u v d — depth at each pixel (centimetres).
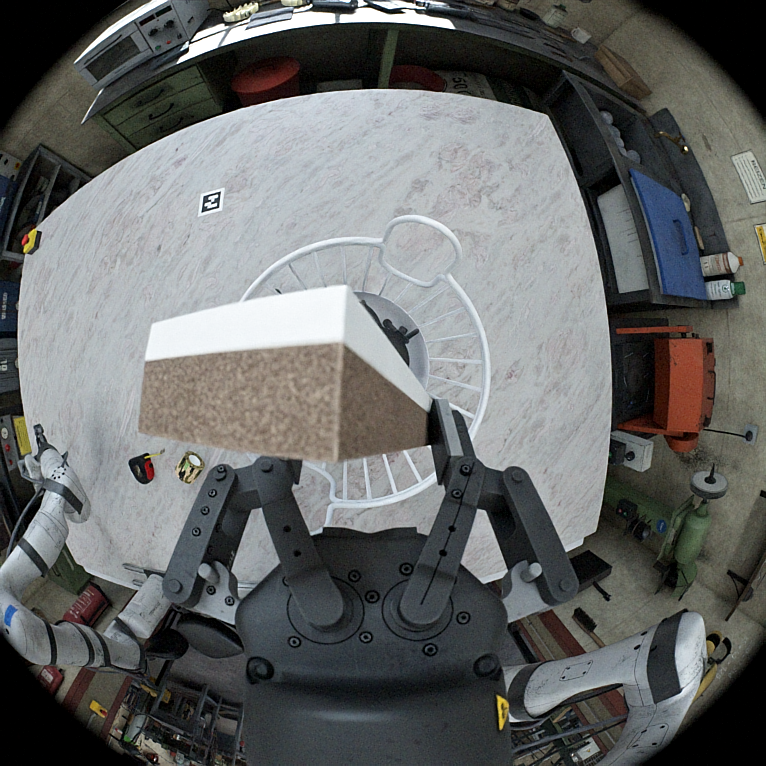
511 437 62.2
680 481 89.6
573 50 47.0
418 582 6.9
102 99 29.3
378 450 5.7
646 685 6.1
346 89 105.0
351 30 69.7
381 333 6.1
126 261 48.3
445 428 12.8
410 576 7.7
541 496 65.0
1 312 49.5
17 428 61.3
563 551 8.0
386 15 40.4
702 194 50.2
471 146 54.9
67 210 41.2
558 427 63.5
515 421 61.9
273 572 7.6
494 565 65.7
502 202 57.0
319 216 53.3
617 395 88.2
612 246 77.8
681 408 63.9
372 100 51.0
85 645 12.0
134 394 51.9
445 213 56.0
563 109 68.3
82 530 51.4
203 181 49.0
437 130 53.6
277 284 53.9
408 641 6.1
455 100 52.9
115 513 53.1
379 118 51.9
